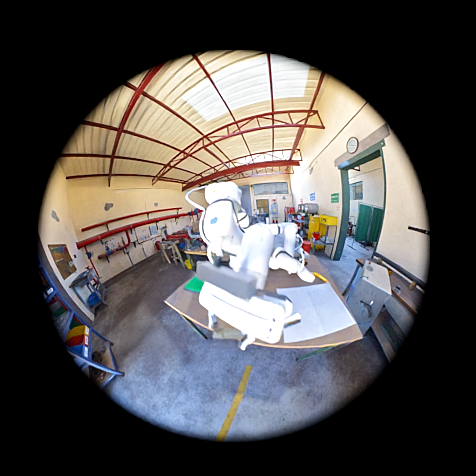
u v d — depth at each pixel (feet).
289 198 18.680
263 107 2.418
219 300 0.601
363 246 5.481
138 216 9.468
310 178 7.711
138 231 9.767
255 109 2.722
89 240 2.956
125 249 7.933
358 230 5.113
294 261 1.433
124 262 7.710
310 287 1.429
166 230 13.765
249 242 0.618
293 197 16.918
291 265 1.415
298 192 13.248
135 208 8.776
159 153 5.807
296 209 16.060
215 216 0.619
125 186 6.419
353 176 5.513
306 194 10.112
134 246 9.256
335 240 5.129
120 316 2.241
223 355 1.837
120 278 5.775
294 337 0.723
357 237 5.388
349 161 1.729
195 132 4.810
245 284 0.295
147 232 11.234
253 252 0.577
